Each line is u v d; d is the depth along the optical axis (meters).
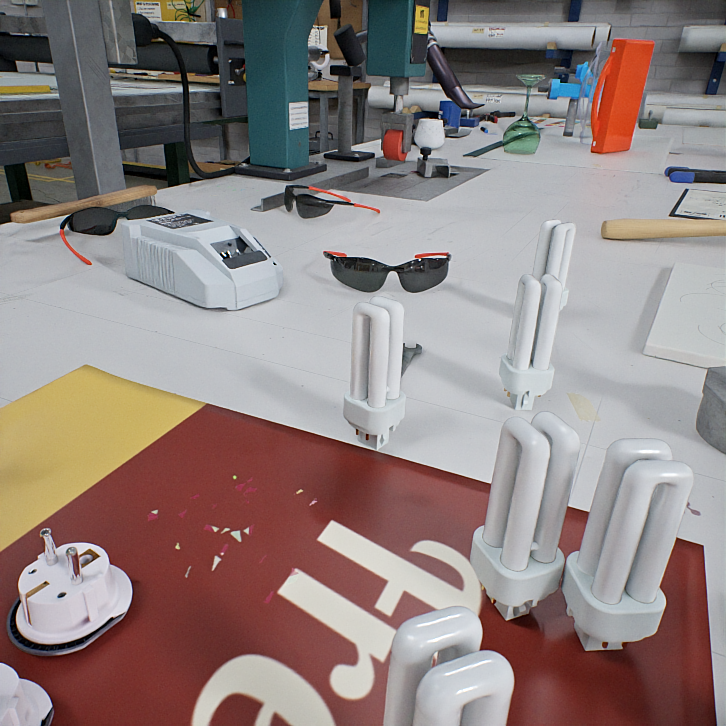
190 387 0.490
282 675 0.266
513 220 1.036
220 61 2.896
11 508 0.356
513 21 4.260
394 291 0.706
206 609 0.296
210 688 0.260
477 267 0.797
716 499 0.385
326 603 0.301
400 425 0.449
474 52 4.439
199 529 0.345
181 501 0.365
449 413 0.467
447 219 1.029
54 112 2.223
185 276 0.634
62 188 5.234
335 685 0.263
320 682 0.264
